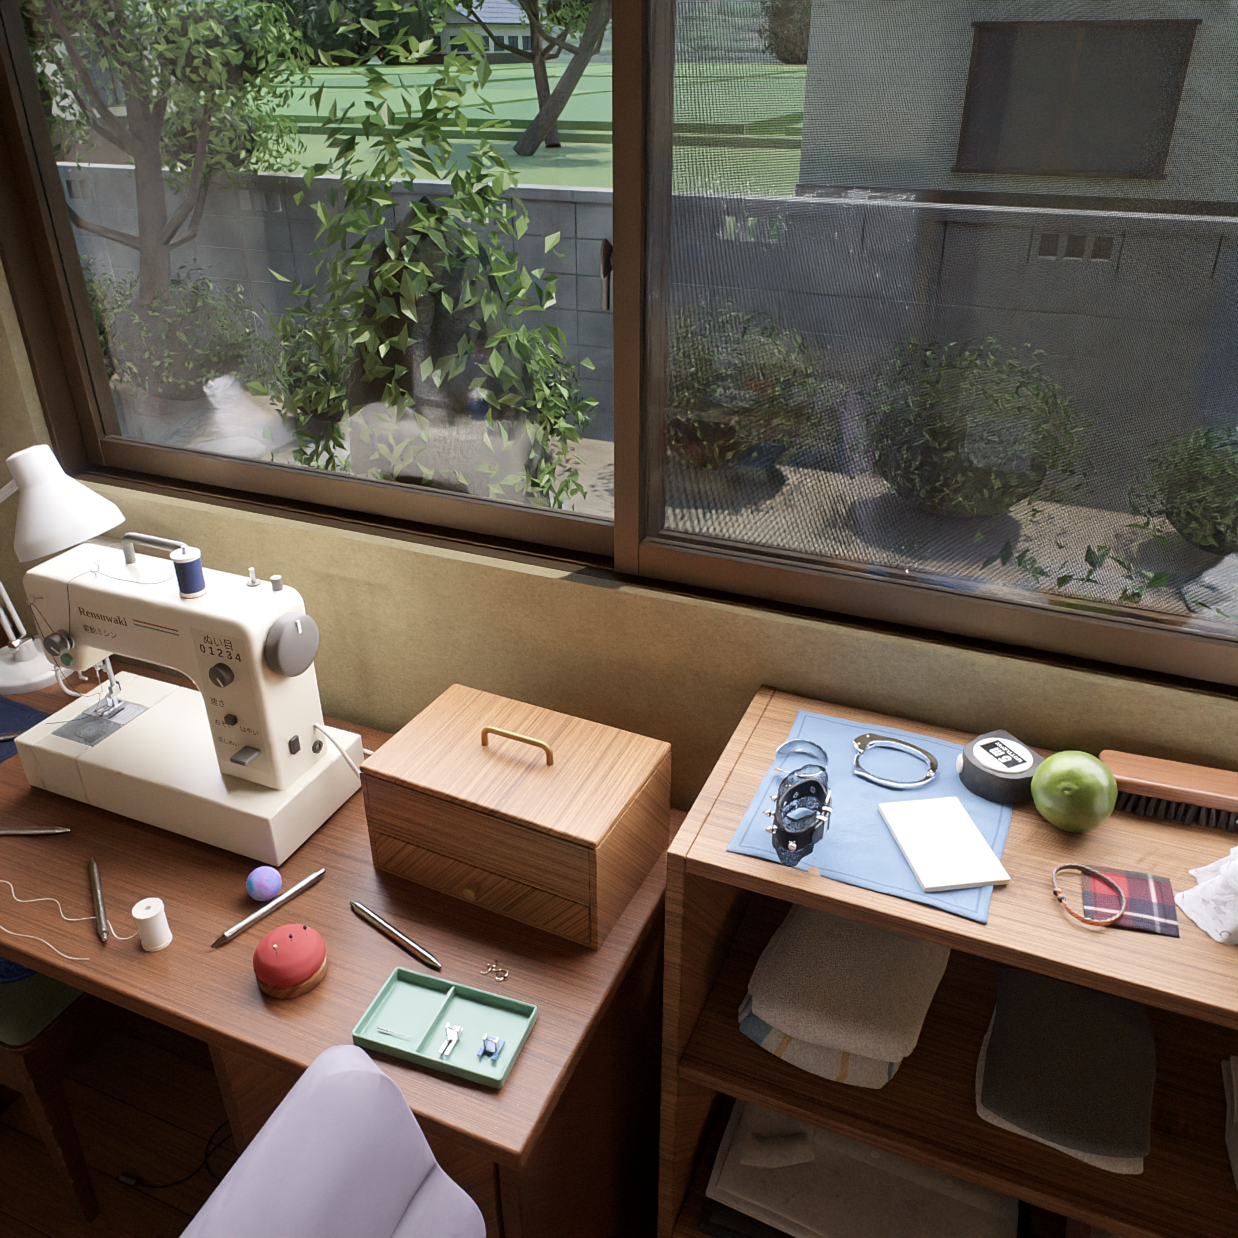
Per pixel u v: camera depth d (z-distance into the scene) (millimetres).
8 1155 1645
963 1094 1015
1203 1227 900
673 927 960
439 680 1359
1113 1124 957
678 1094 1074
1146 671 1025
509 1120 893
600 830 1007
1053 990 1091
